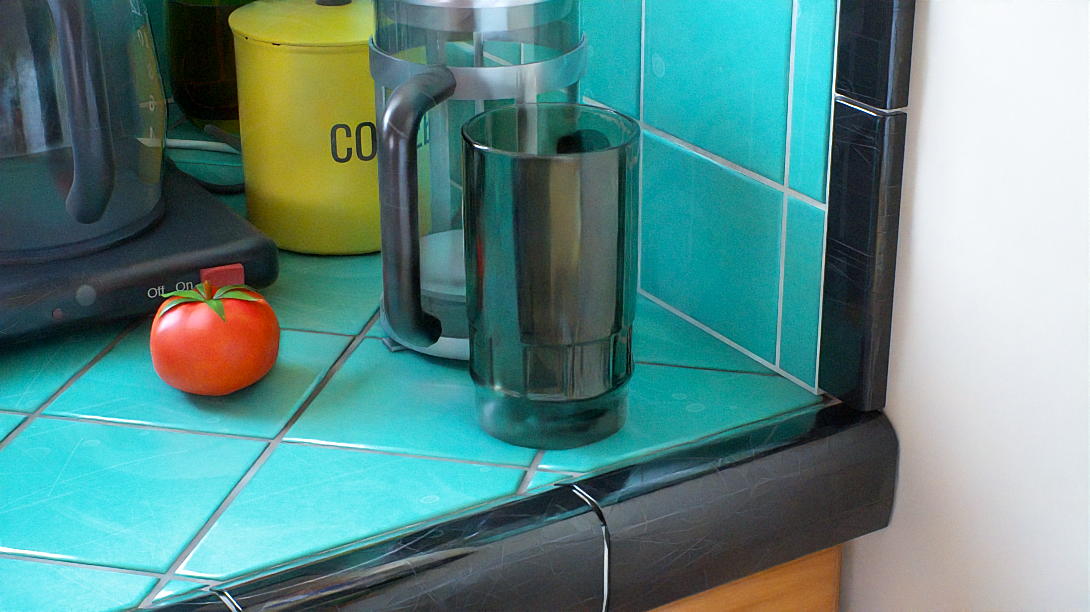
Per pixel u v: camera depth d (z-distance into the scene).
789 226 0.809
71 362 0.855
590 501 0.724
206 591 0.667
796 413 0.797
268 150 0.961
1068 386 0.697
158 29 1.209
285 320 0.899
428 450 0.774
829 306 0.791
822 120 0.774
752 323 0.848
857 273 0.771
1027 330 0.709
